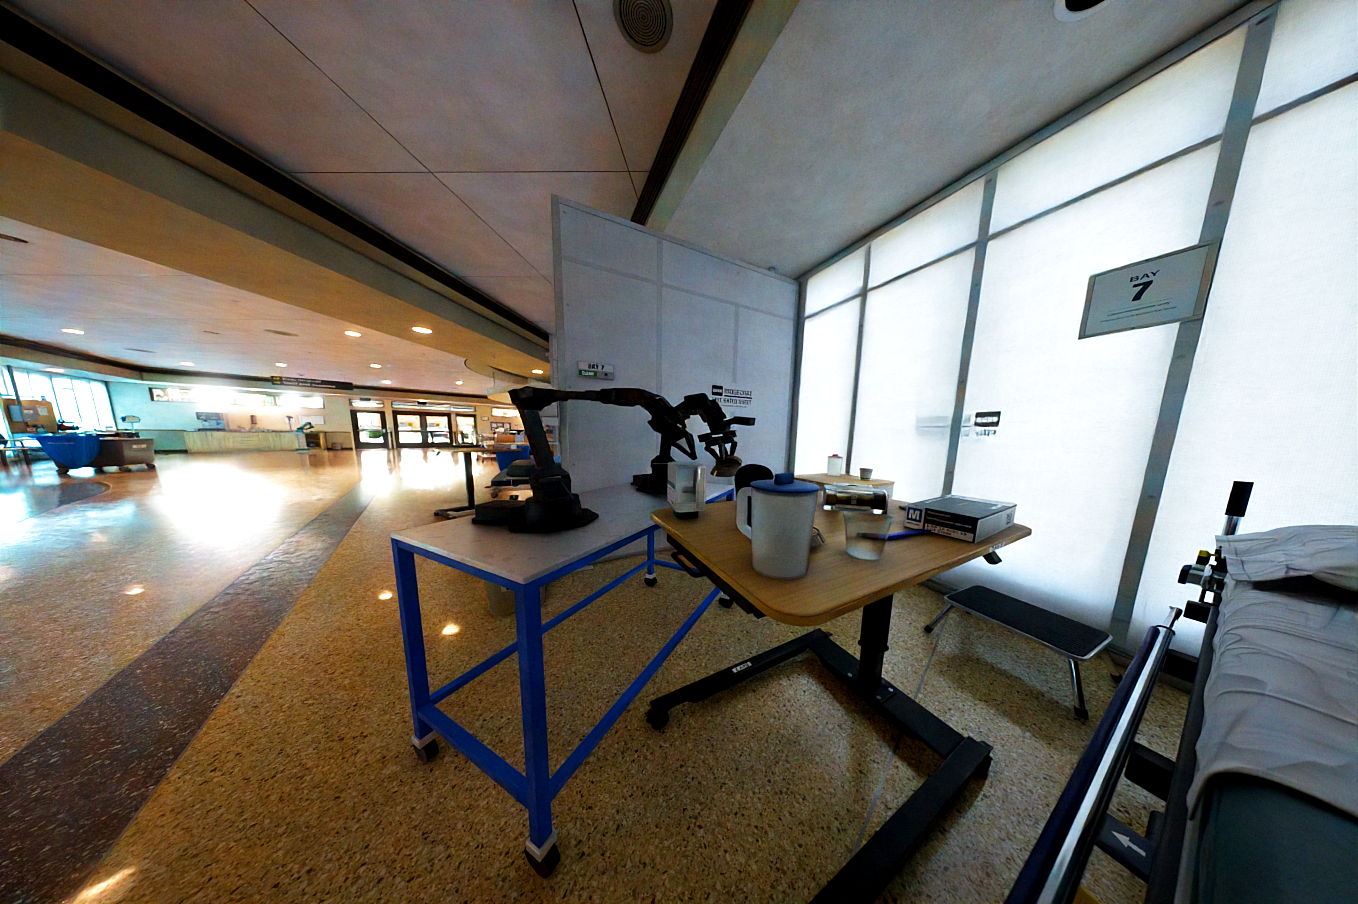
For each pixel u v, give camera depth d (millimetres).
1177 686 990
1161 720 875
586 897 524
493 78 1407
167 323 4848
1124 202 1046
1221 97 892
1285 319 827
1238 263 880
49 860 558
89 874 542
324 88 1460
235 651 1085
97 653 1065
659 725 821
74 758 729
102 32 1265
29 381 6872
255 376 9674
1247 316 872
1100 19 889
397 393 11918
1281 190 825
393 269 2805
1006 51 966
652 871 557
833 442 2147
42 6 1189
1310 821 214
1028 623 1048
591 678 991
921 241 1605
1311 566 531
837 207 1635
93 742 767
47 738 775
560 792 676
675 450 2034
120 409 8717
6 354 5716
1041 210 1219
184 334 5415
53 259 3016
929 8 872
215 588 1506
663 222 1850
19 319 4772
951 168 1388
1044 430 1237
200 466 6077
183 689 925
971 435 1448
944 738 755
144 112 1454
